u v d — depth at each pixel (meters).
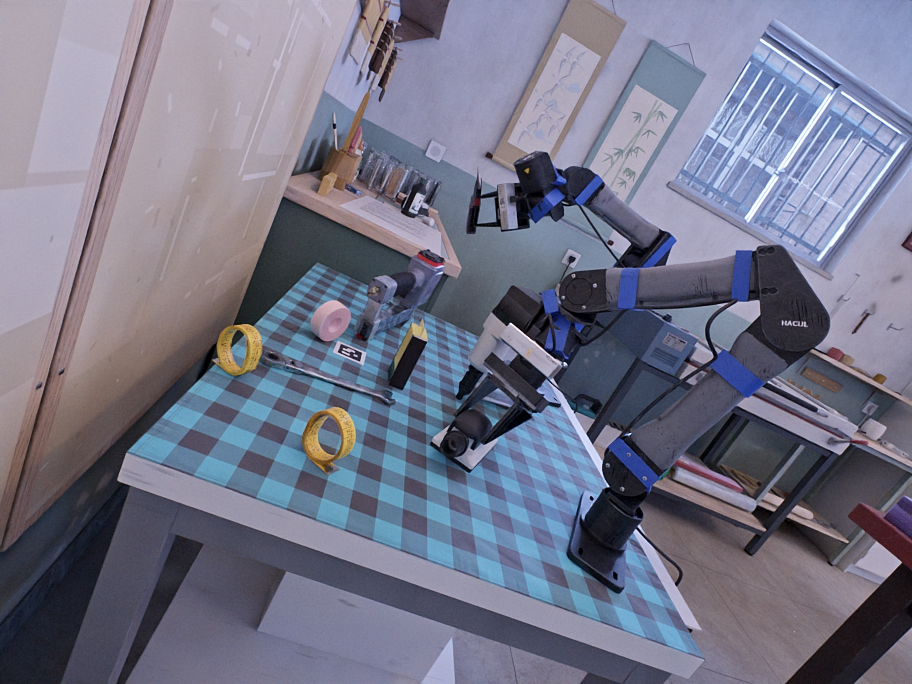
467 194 2.660
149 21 0.410
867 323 3.097
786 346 0.540
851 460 3.401
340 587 0.517
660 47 2.466
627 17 2.429
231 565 0.941
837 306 3.011
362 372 0.809
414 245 1.336
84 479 0.899
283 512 0.471
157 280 0.666
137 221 0.538
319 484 0.523
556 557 0.605
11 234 0.359
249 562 0.964
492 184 2.653
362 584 0.517
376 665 0.891
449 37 2.404
